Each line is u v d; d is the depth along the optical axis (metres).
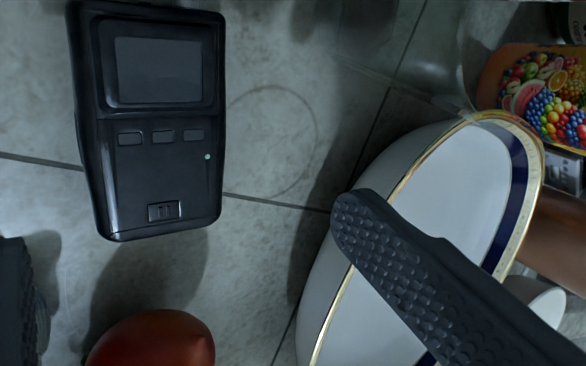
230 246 0.239
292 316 0.294
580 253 0.309
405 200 0.291
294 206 0.253
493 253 0.325
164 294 0.227
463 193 0.323
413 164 0.205
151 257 0.213
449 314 0.104
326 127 0.243
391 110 0.266
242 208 0.233
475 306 0.097
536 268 0.348
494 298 0.099
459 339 0.102
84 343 0.212
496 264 0.324
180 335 0.178
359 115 0.253
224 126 0.181
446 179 0.308
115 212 0.167
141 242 0.207
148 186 0.170
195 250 0.226
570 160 0.325
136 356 0.170
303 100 0.226
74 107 0.153
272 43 0.203
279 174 0.237
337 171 0.262
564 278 0.324
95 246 0.195
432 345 0.110
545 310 0.446
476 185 0.318
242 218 0.235
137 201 0.170
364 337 0.333
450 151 0.291
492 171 0.306
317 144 0.244
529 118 0.276
